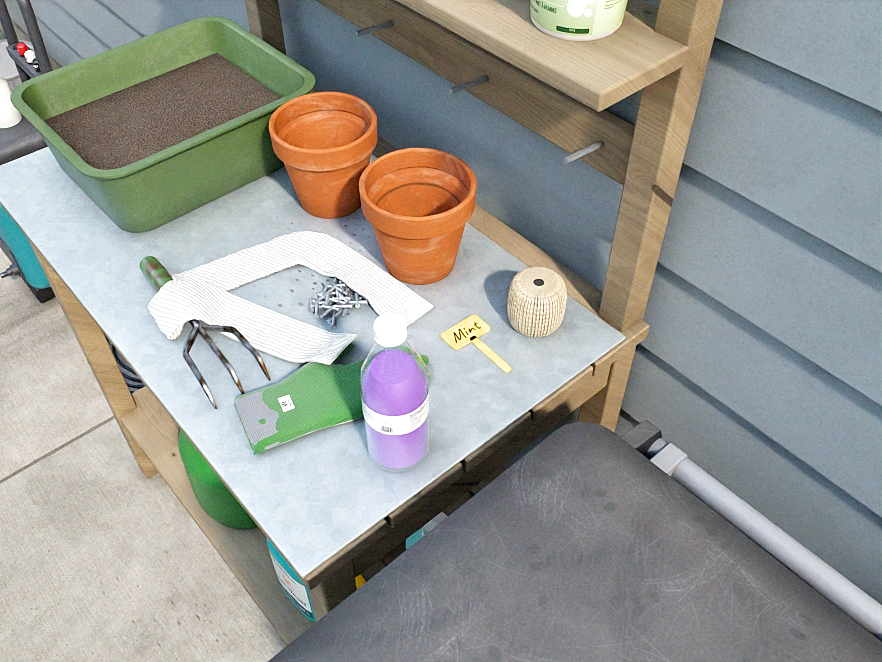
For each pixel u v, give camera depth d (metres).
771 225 0.914
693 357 1.111
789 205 0.874
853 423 0.959
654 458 0.908
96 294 1.141
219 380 1.035
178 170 1.189
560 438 0.886
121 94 1.346
